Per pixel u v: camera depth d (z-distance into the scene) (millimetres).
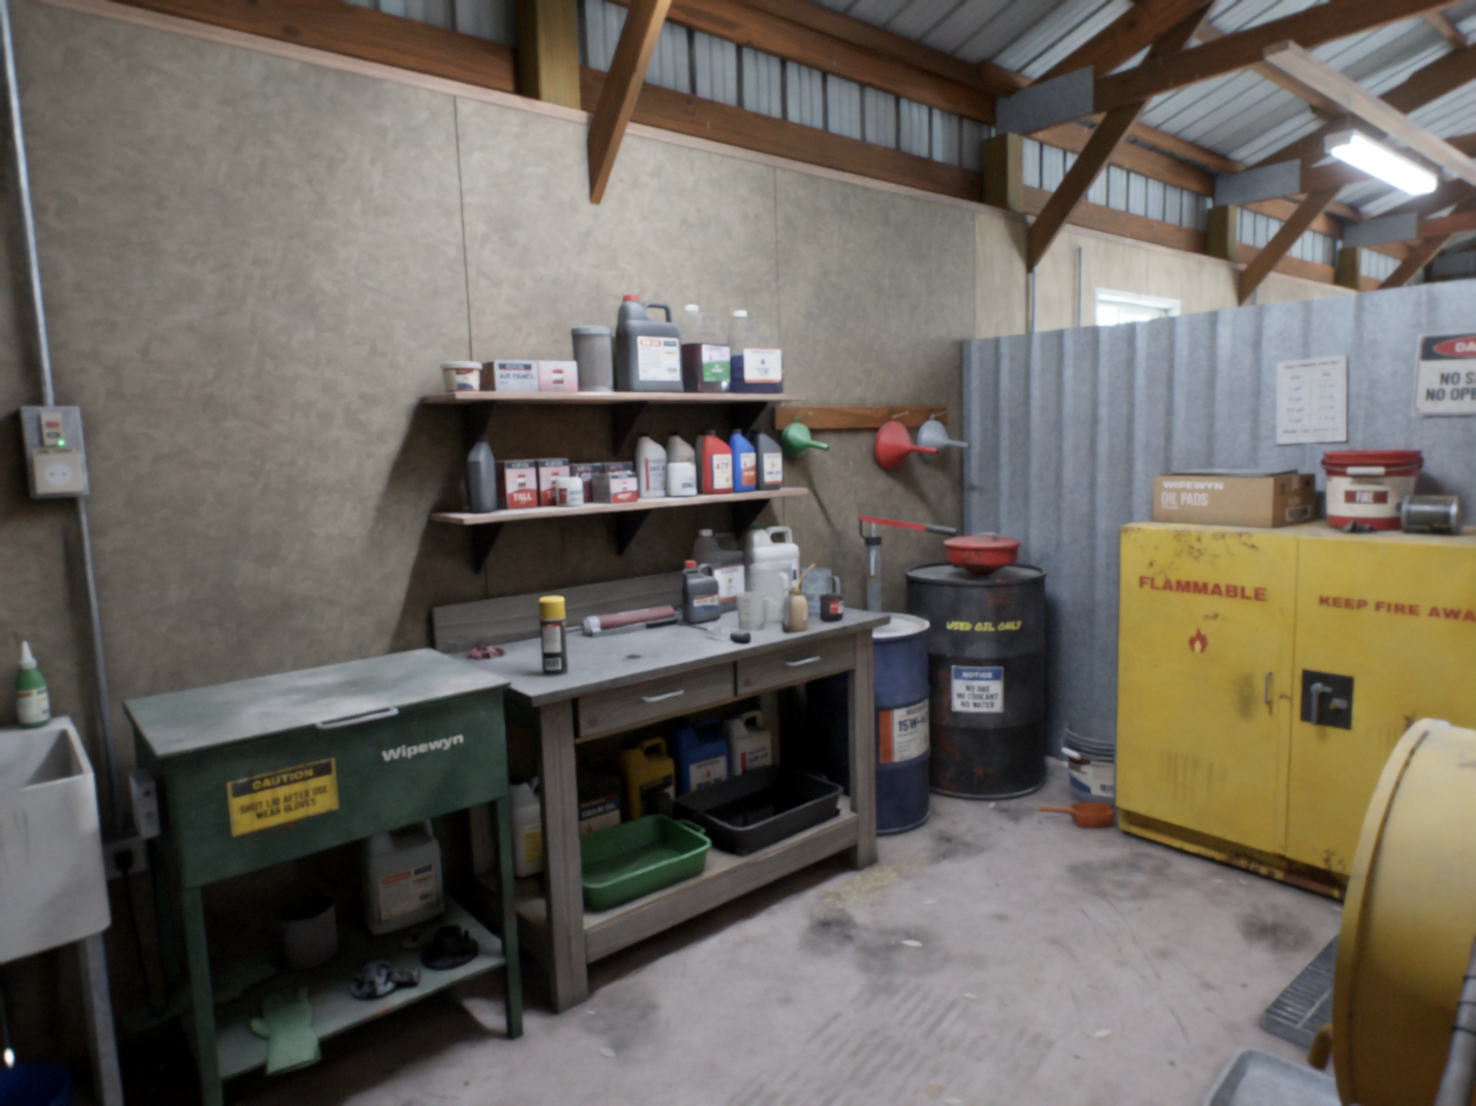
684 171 3112
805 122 3714
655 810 2918
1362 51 4936
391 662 2388
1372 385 2972
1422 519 2606
